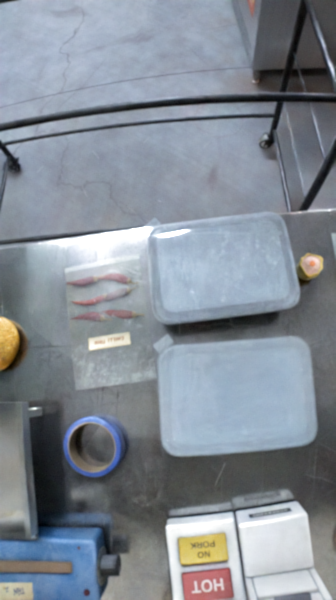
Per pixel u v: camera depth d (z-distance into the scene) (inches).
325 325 17.37
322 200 55.58
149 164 59.47
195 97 24.43
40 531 14.76
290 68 40.98
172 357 17.54
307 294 17.84
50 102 65.51
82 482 16.23
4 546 13.89
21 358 18.05
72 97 65.31
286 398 16.63
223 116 51.13
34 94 66.63
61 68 68.08
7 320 18.02
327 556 14.48
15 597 13.30
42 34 72.09
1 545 13.91
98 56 68.11
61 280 19.00
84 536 14.22
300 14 33.39
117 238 19.37
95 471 15.45
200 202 56.89
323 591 11.34
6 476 14.60
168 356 17.57
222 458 16.13
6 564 13.55
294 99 24.15
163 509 15.67
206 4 70.63
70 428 16.06
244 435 16.34
